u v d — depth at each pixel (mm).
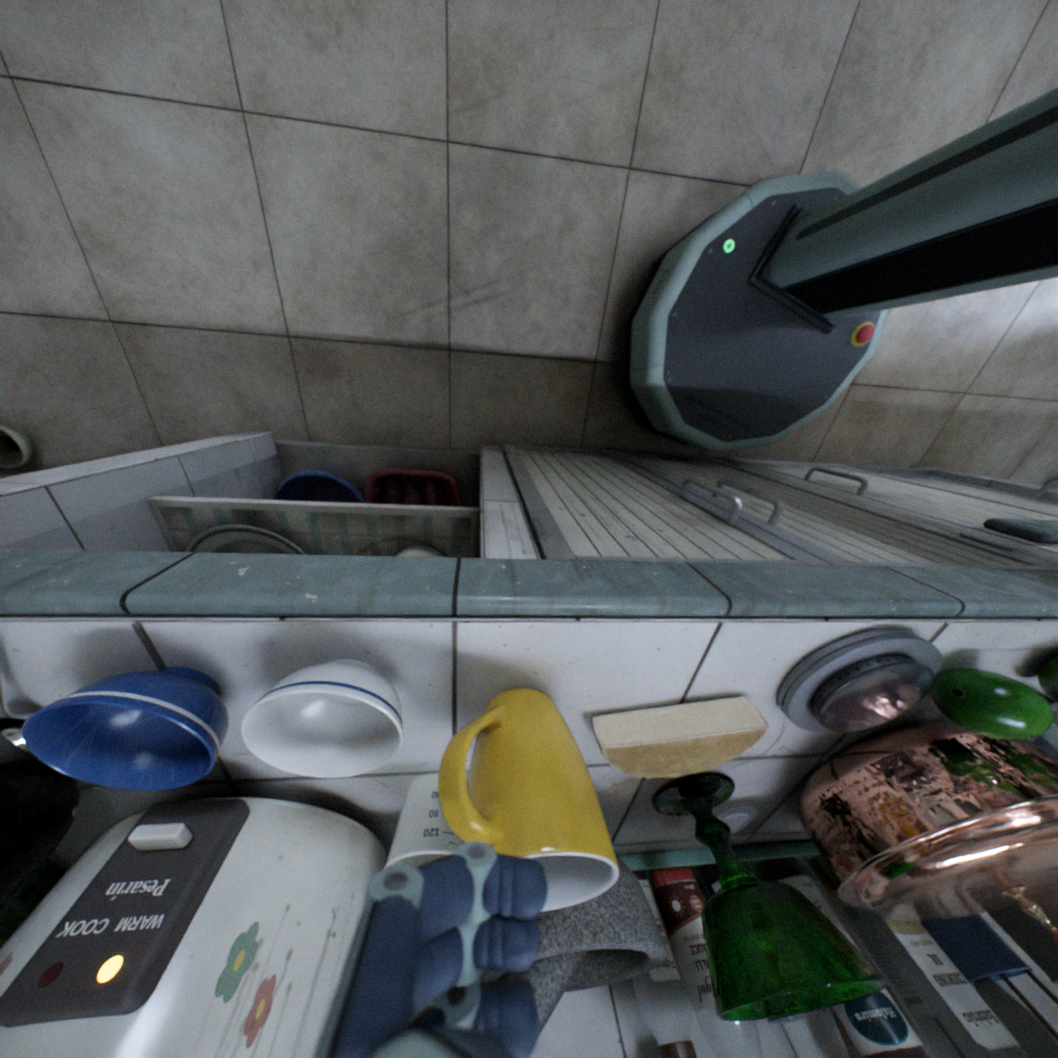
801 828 437
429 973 75
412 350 839
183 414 868
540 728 217
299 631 216
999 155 334
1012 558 390
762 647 259
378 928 64
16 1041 169
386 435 932
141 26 578
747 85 667
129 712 220
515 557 311
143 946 191
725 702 280
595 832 171
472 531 599
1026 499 839
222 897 224
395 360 847
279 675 234
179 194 678
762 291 628
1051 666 285
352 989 53
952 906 290
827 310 621
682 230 768
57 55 586
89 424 862
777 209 575
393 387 876
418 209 716
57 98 608
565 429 962
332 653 227
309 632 217
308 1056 205
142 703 178
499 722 221
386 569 240
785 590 251
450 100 646
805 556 351
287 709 222
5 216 674
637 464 765
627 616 237
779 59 654
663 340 658
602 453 890
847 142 718
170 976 193
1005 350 952
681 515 458
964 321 907
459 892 79
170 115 628
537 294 804
